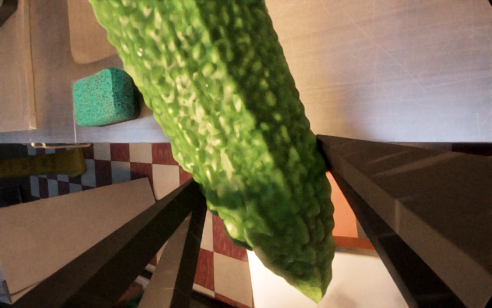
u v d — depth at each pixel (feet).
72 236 3.691
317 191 0.223
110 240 0.188
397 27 0.471
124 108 0.861
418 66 0.458
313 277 0.246
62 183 8.026
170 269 0.221
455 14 0.423
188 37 0.176
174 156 0.255
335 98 0.543
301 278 0.252
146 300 0.210
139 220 0.209
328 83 0.549
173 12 0.170
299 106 0.215
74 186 7.569
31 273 3.118
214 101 0.186
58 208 3.677
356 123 0.524
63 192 8.037
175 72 0.184
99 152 6.599
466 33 0.418
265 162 0.192
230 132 0.191
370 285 0.646
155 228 0.202
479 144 2.488
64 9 1.184
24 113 1.489
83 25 1.238
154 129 0.890
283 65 0.205
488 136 0.413
